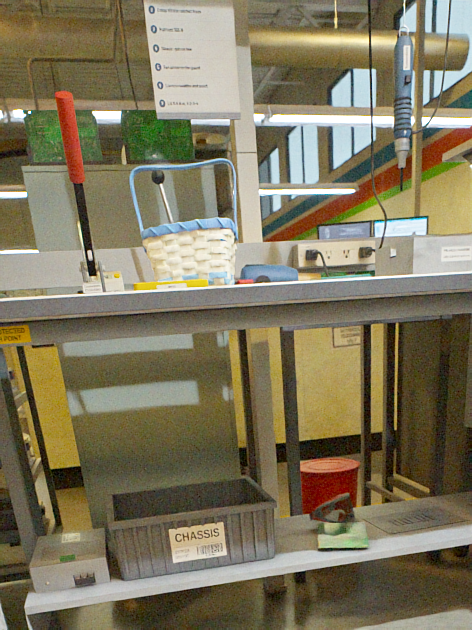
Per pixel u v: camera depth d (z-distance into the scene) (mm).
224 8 1381
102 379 1989
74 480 3762
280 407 3849
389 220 4098
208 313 1010
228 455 2190
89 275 1186
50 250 1817
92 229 1823
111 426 2052
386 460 2759
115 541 1431
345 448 4122
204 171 1837
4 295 1211
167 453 2133
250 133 1568
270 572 1484
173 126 1805
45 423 3545
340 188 9756
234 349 3647
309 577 2199
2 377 1760
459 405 2192
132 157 1806
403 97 1178
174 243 1173
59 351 1927
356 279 999
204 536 1462
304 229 13224
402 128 1198
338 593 2053
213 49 1405
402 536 1631
